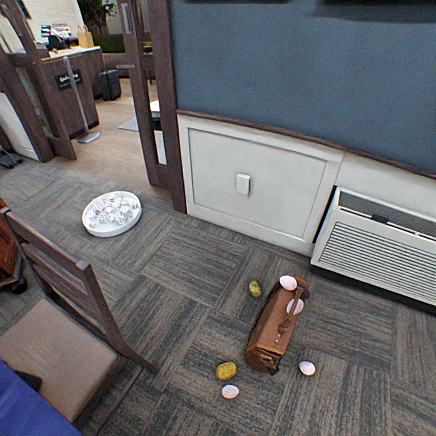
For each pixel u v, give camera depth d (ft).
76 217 5.982
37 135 7.396
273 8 2.684
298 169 4.082
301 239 5.026
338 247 3.893
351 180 3.755
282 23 2.761
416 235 3.138
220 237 5.592
